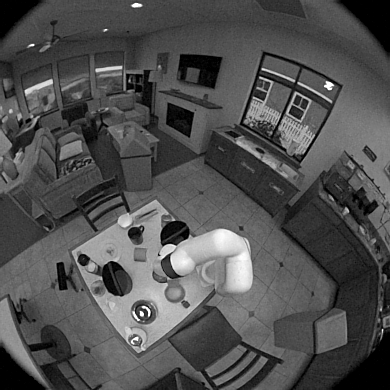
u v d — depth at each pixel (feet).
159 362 2.171
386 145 1.692
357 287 2.417
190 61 6.803
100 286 1.779
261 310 3.644
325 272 4.619
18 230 3.477
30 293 2.179
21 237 3.371
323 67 2.567
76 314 2.566
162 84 9.981
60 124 9.764
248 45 4.261
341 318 1.215
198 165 8.568
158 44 7.655
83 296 3.091
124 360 1.969
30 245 3.382
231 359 2.361
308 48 2.474
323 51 2.063
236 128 7.602
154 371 1.890
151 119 12.681
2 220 3.236
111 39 7.233
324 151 4.483
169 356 2.380
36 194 3.050
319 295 3.799
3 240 2.719
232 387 1.458
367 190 3.118
